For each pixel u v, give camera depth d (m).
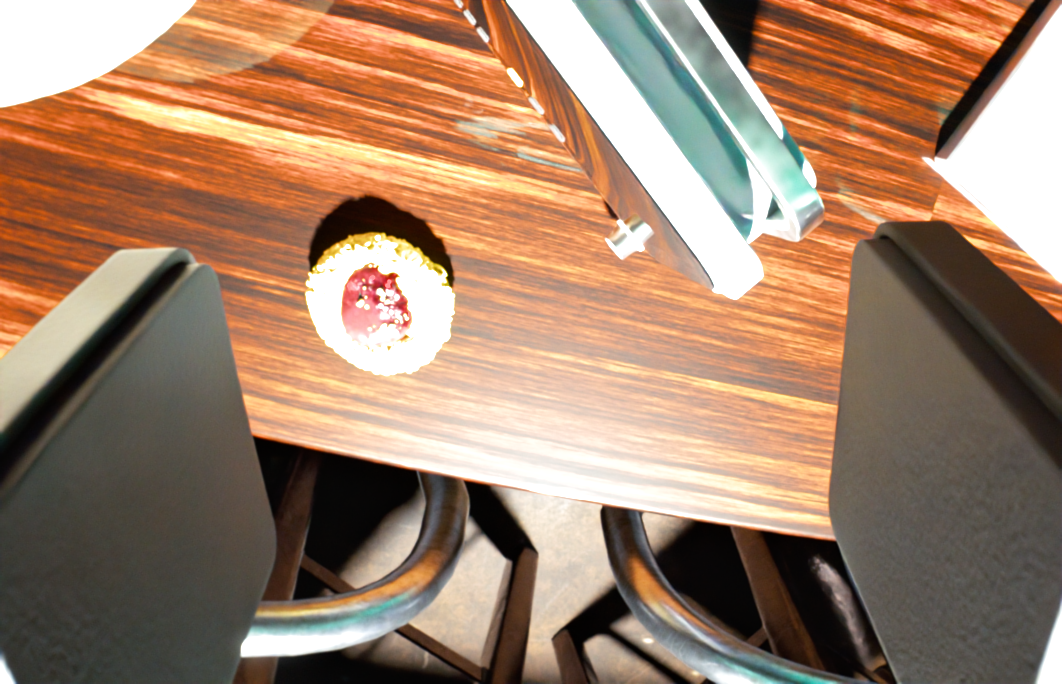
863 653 1.599
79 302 0.054
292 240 0.367
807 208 0.269
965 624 0.053
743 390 0.423
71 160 0.339
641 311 0.404
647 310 0.405
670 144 0.262
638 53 0.278
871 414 0.070
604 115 0.257
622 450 0.418
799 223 0.270
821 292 0.419
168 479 0.055
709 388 0.419
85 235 0.347
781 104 0.395
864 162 0.409
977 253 0.065
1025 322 0.054
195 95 0.345
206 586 0.060
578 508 1.415
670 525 1.454
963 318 0.058
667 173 0.263
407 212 0.374
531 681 1.475
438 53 0.362
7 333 0.349
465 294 0.387
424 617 1.408
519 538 1.408
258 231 0.363
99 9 0.233
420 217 0.375
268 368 0.377
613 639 1.486
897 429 0.065
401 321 0.367
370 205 0.370
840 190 0.410
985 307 0.056
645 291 0.402
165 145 0.347
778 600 1.151
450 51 0.362
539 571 1.428
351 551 1.358
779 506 0.441
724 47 0.286
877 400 0.069
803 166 0.300
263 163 0.357
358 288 0.359
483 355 0.395
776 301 0.416
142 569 0.050
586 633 1.473
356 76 0.357
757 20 0.384
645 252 0.398
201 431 0.062
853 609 1.569
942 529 0.056
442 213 0.377
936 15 0.399
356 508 1.343
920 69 0.404
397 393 0.391
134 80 0.338
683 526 1.459
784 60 0.391
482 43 0.364
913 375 0.061
